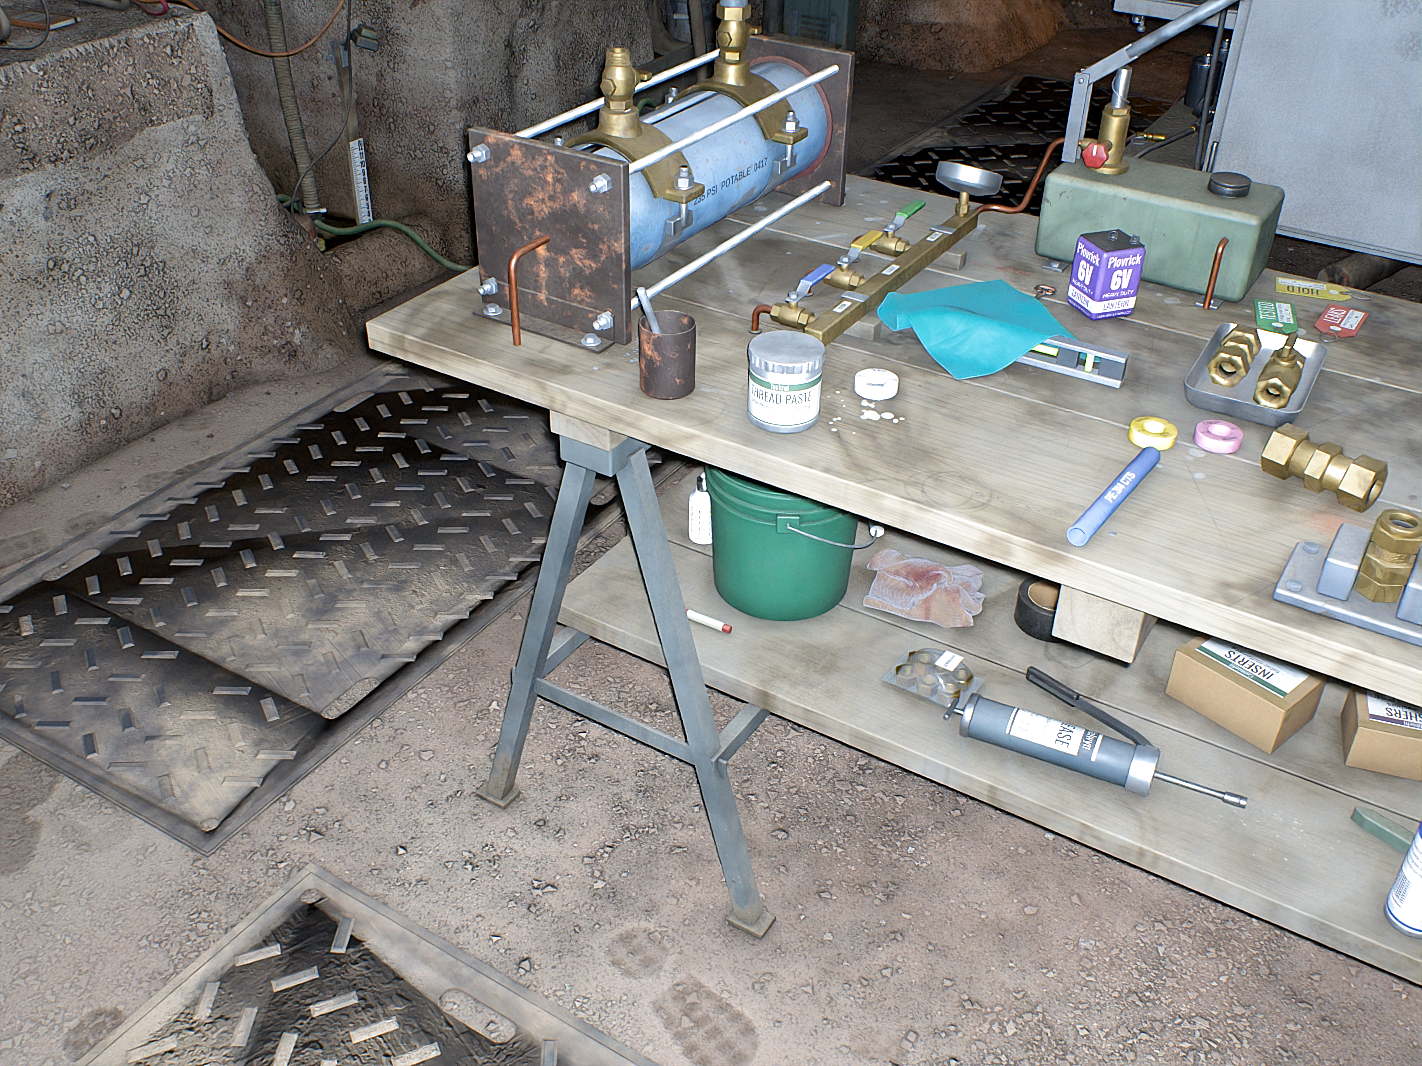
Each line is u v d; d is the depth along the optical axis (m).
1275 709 1.850
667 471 3.111
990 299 1.863
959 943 2.041
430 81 3.785
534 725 2.415
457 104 3.795
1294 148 3.008
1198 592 1.322
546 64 4.160
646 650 2.076
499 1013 1.923
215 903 2.073
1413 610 1.255
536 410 3.337
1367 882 1.699
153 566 2.775
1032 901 2.109
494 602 2.699
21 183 2.806
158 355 3.196
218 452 3.154
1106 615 1.416
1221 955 2.030
